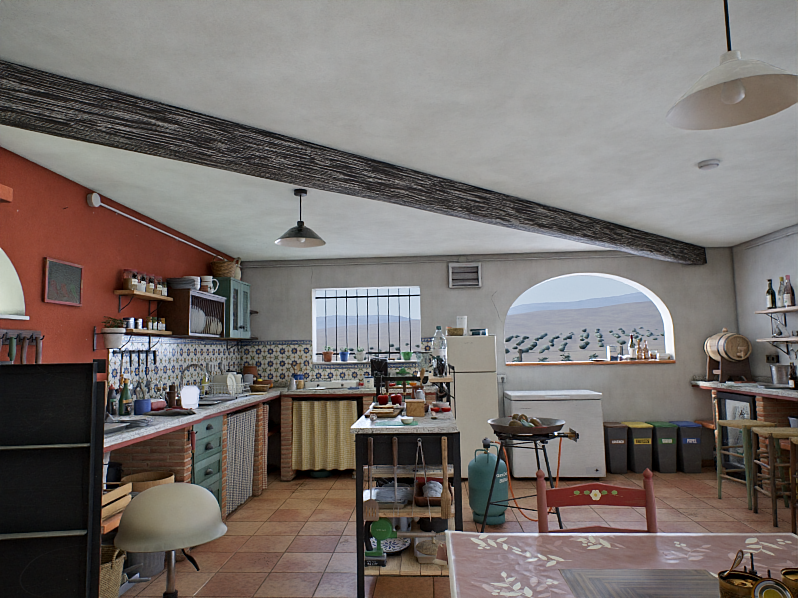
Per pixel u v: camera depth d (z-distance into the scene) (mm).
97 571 1570
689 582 1254
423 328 6156
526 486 5130
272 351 6231
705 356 5935
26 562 1549
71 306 3318
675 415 5897
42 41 1877
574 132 2756
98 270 3600
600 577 1290
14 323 2858
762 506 4351
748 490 4281
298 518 4269
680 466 5641
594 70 2145
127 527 1851
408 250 5881
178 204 3926
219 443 4061
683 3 1737
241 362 6242
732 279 5993
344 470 5981
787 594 943
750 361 5727
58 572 1556
